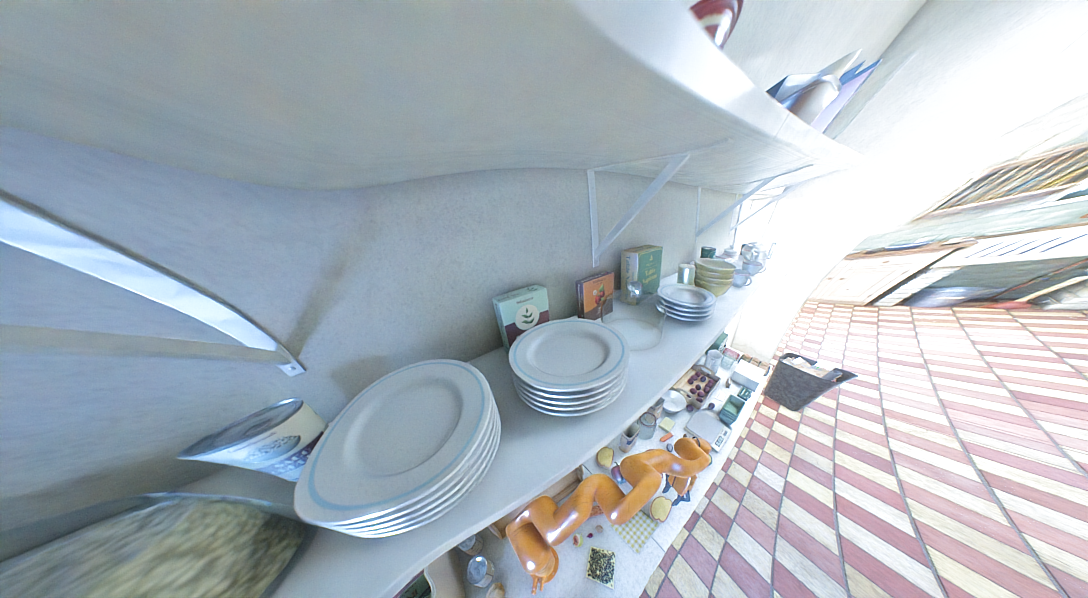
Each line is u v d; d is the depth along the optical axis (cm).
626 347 36.8
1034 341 242.3
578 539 72.4
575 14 9.4
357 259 31.6
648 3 11.0
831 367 159.8
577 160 38.2
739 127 23.0
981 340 246.5
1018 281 307.5
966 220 307.1
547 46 10.2
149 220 22.4
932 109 131.5
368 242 31.7
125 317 23.9
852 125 141.7
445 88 11.9
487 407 28.8
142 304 23.9
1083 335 246.9
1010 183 292.3
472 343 51.1
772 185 85.1
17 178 20.8
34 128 19.8
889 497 130.3
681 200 76.7
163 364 25.8
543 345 43.1
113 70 13.4
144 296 23.7
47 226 21.3
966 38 127.4
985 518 128.6
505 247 46.7
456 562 67.7
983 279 313.9
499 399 40.3
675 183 70.7
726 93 18.0
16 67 14.7
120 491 29.2
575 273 60.4
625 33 10.8
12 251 21.6
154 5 10.3
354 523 17.6
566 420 34.7
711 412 116.9
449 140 19.4
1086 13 119.4
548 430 33.4
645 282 66.4
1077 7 119.8
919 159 134.5
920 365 217.7
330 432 26.1
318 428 28.8
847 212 148.3
